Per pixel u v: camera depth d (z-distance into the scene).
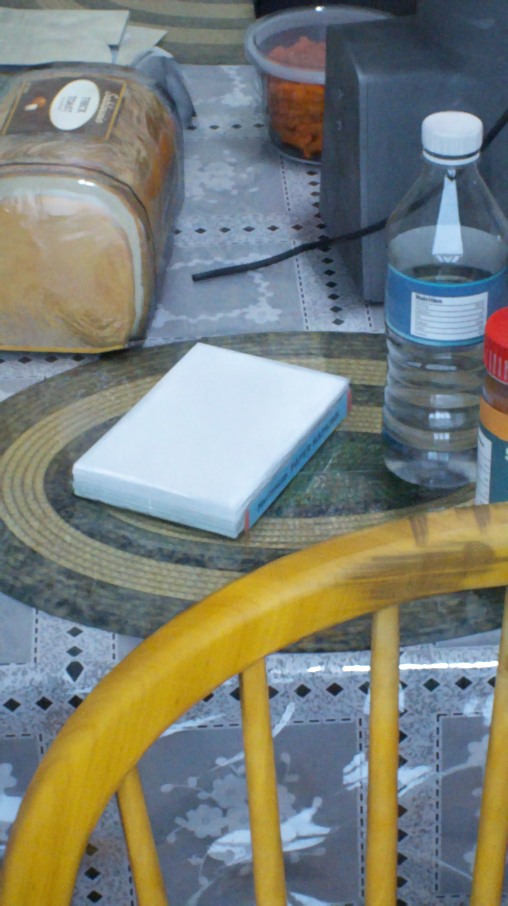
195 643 0.947
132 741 0.982
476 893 1.082
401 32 1.445
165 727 0.980
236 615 0.939
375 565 0.927
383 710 0.991
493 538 0.926
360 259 1.459
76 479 1.278
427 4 1.422
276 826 1.037
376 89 1.407
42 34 1.809
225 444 1.293
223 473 1.268
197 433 1.302
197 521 1.255
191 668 0.954
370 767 1.020
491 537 0.926
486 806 1.043
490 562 0.933
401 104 1.415
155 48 1.674
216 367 1.362
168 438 1.298
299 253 1.507
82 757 0.985
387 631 0.960
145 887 1.058
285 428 1.306
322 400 1.330
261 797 1.021
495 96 1.402
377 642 0.966
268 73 1.623
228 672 0.959
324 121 1.515
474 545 0.926
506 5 1.368
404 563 0.927
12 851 1.033
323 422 1.319
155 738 0.985
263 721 0.990
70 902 1.063
